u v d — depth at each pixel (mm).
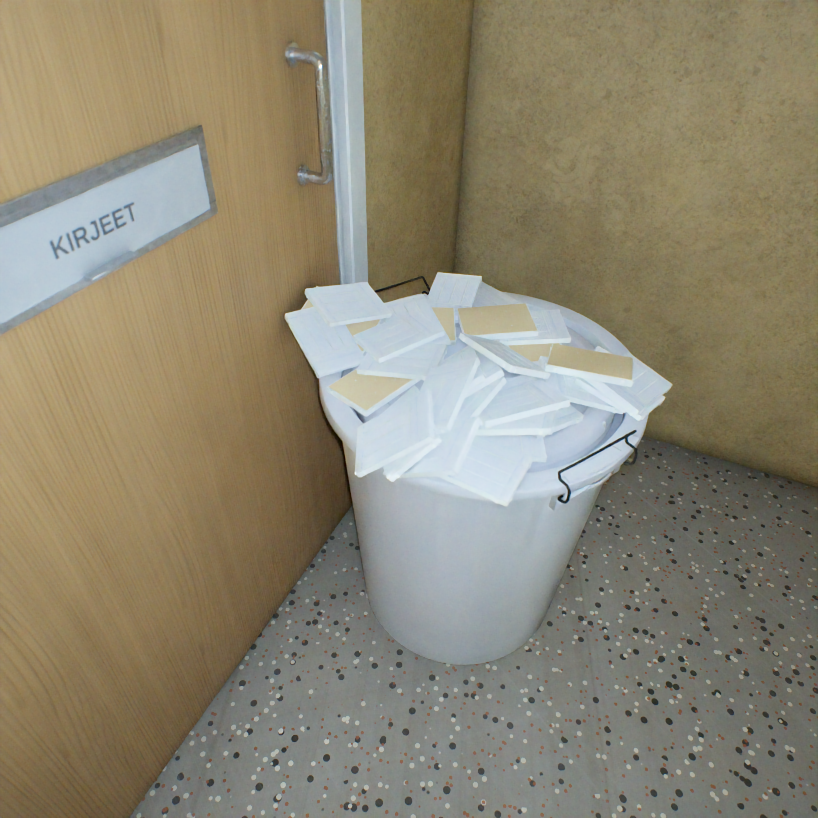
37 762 732
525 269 1524
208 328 784
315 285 995
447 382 808
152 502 784
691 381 1511
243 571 1056
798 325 1328
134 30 565
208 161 694
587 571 1331
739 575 1333
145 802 980
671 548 1383
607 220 1369
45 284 553
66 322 591
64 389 611
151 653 880
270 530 1103
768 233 1248
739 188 1223
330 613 1240
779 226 1233
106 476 698
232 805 980
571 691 1132
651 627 1234
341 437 847
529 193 1408
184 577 899
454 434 739
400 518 898
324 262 1000
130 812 953
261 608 1163
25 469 597
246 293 835
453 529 862
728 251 1300
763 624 1245
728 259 1310
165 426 764
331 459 1256
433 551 914
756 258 1285
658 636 1219
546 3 1179
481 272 1582
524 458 767
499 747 1056
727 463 1593
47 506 635
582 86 1235
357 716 1089
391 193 1144
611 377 829
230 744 1049
